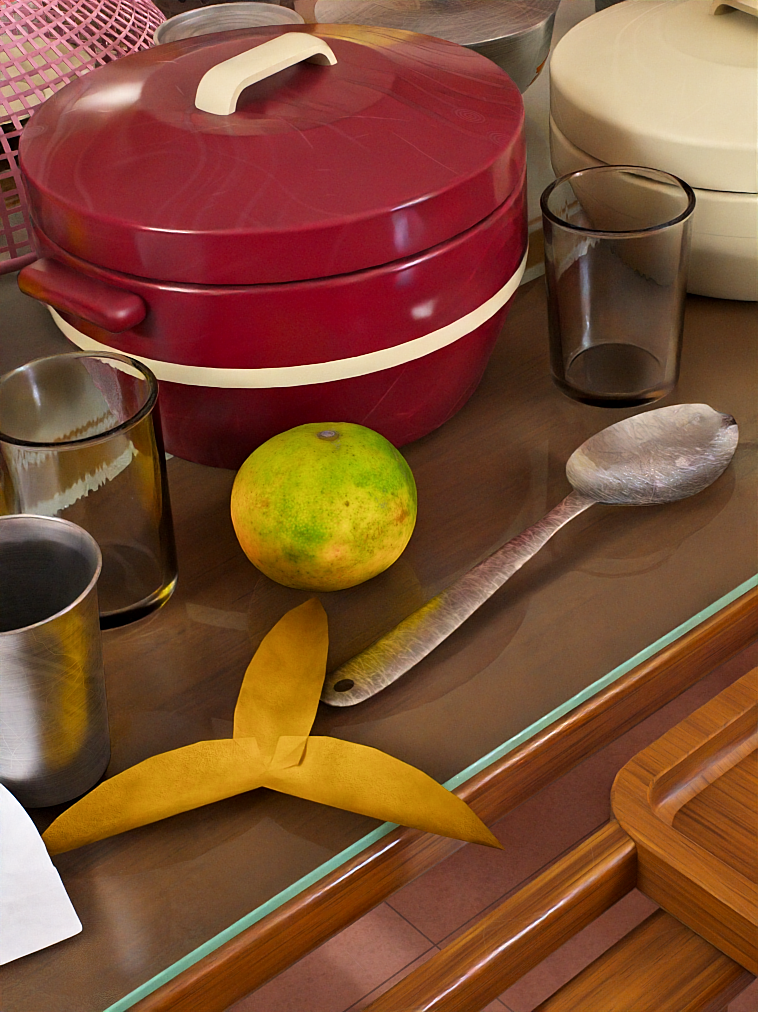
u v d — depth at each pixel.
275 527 0.724
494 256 0.797
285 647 0.715
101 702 0.656
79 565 0.652
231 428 0.802
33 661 0.613
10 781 0.653
